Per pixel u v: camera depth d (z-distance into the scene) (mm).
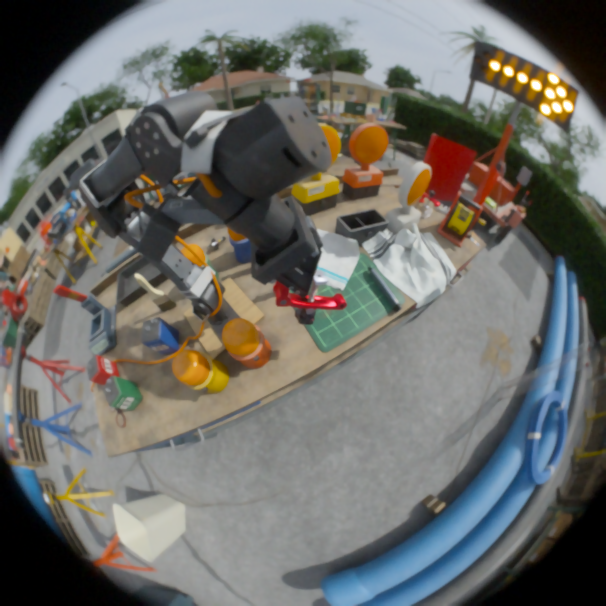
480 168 1885
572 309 1167
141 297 540
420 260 594
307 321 342
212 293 383
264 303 536
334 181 657
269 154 95
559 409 550
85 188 115
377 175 728
